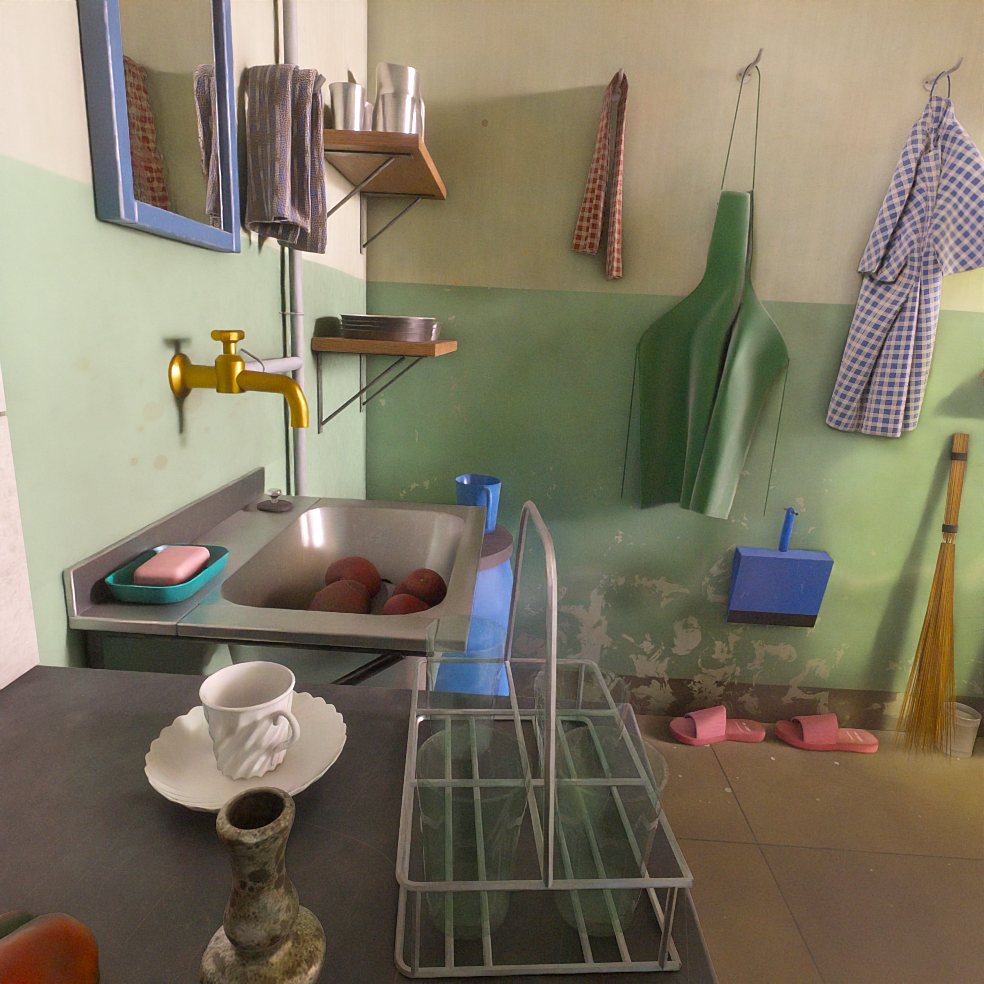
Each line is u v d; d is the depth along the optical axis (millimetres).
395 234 1601
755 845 1425
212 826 371
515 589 433
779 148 1523
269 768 405
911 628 1803
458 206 1580
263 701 432
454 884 280
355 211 1484
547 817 285
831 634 1816
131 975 285
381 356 1675
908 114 1496
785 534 1707
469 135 1541
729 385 1561
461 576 710
